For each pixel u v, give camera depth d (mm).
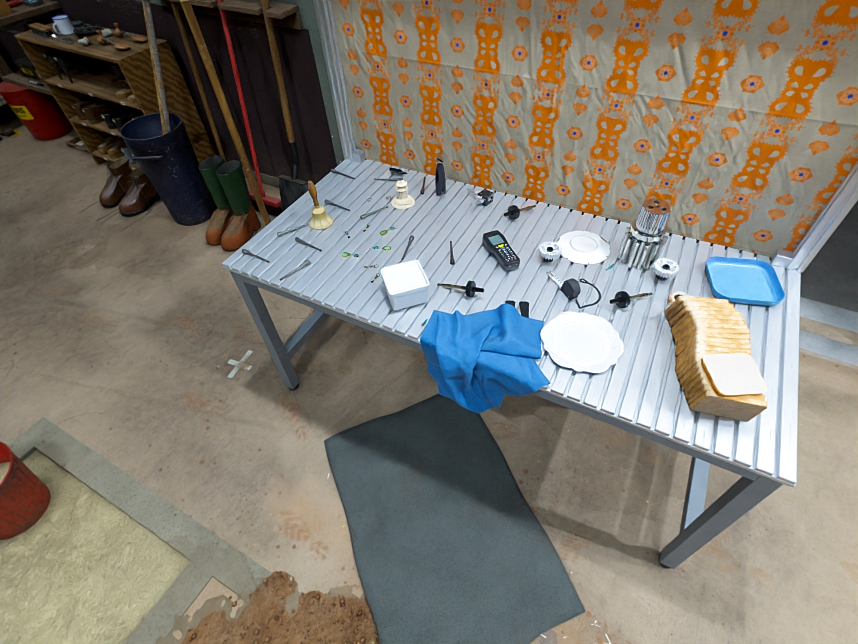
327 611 1472
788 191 1265
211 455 1843
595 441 1814
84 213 2987
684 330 1157
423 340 1246
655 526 1601
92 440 1910
